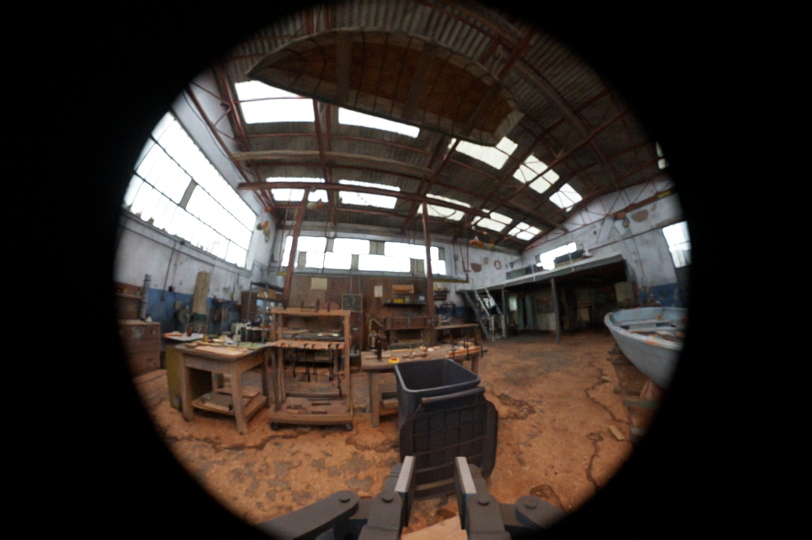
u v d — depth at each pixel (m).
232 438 0.757
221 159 2.643
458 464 0.061
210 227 2.913
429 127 2.301
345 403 1.604
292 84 1.294
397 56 1.289
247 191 4.186
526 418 1.227
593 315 5.475
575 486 0.359
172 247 1.733
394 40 1.023
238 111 2.266
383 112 2.042
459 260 8.951
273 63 0.982
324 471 0.756
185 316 1.879
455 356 1.710
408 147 4.323
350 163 4.746
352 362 3.699
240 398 0.956
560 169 4.525
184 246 2.038
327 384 2.383
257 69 0.906
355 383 2.538
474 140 2.450
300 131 3.413
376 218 7.507
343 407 1.513
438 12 1.038
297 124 3.179
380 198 6.392
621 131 1.891
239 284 4.213
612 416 0.712
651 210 2.833
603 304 5.084
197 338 1.096
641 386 0.794
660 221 2.544
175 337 0.898
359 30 0.810
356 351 3.463
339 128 3.603
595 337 3.304
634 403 0.559
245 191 4.079
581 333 4.192
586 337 3.571
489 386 2.178
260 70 0.947
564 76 1.517
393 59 1.339
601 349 2.346
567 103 2.053
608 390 1.067
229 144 2.718
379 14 1.116
